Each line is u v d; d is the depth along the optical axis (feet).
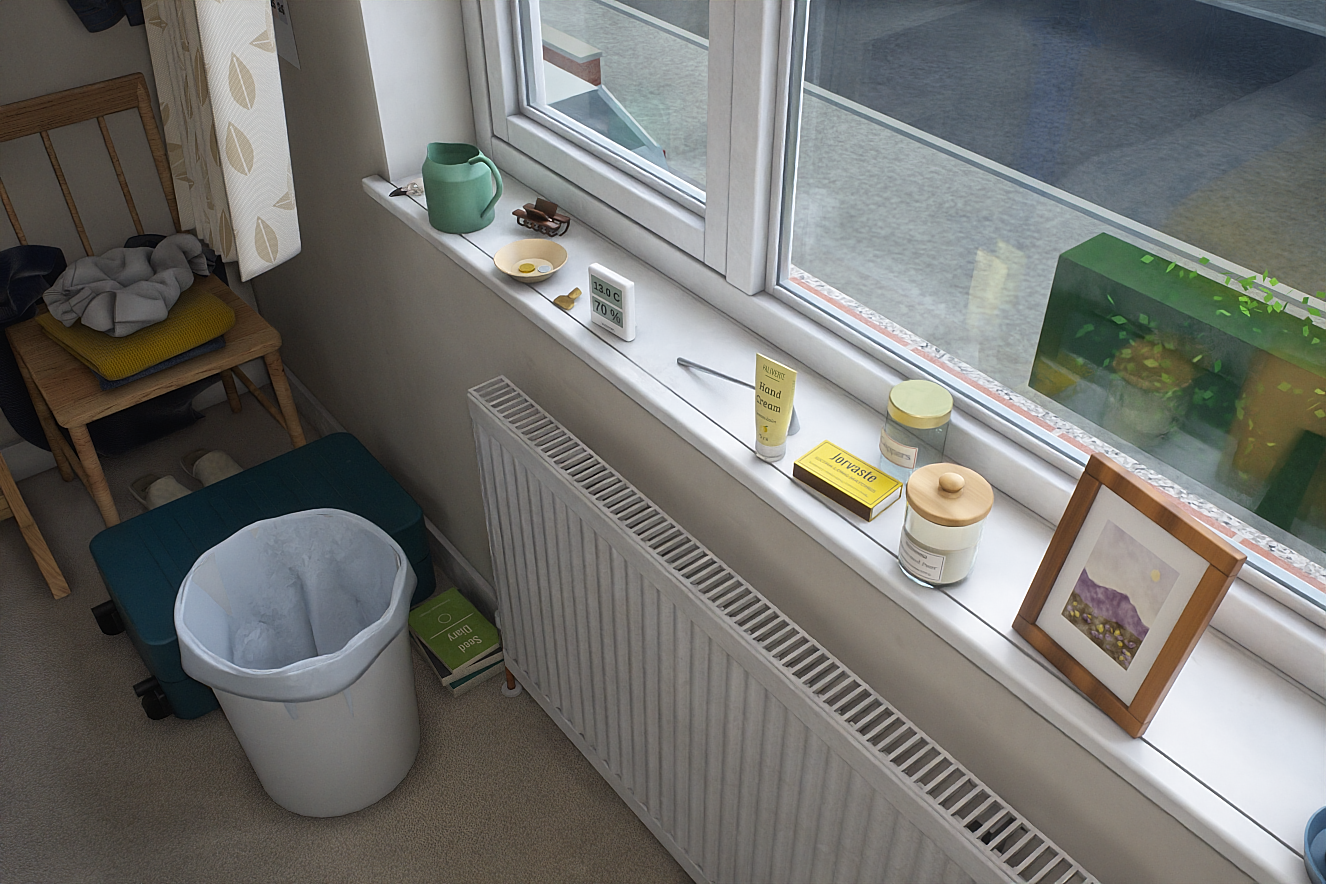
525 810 6.437
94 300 6.807
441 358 6.454
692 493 4.770
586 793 6.520
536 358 5.456
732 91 4.391
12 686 7.150
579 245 5.479
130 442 8.800
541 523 5.407
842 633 4.282
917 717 4.109
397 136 5.913
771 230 4.629
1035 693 3.387
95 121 7.818
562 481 4.968
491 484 5.717
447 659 7.034
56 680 7.185
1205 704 3.339
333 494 7.453
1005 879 3.499
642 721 5.386
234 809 6.455
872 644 4.153
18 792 6.552
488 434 5.448
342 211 6.787
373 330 7.202
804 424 4.384
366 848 6.260
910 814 3.780
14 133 7.255
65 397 7.031
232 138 5.328
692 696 4.787
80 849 6.267
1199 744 3.230
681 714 4.957
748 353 4.760
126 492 8.576
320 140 6.606
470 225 5.554
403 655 6.132
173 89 5.545
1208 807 3.073
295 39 6.291
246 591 6.320
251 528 6.246
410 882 6.101
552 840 6.290
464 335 6.052
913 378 4.308
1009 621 3.595
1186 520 3.005
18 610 7.651
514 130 5.856
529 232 5.583
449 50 5.857
